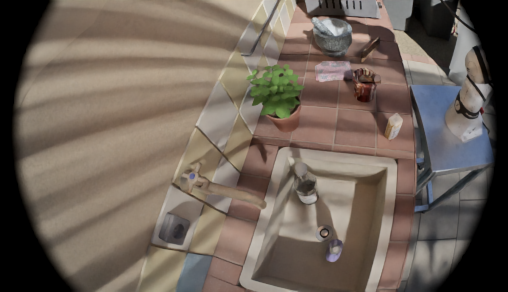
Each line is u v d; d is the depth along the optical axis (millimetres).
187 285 518
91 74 277
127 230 360
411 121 676
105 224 311
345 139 735
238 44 689
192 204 546
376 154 669
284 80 644
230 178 724
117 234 335
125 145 363
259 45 836
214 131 618
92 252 270
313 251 715
